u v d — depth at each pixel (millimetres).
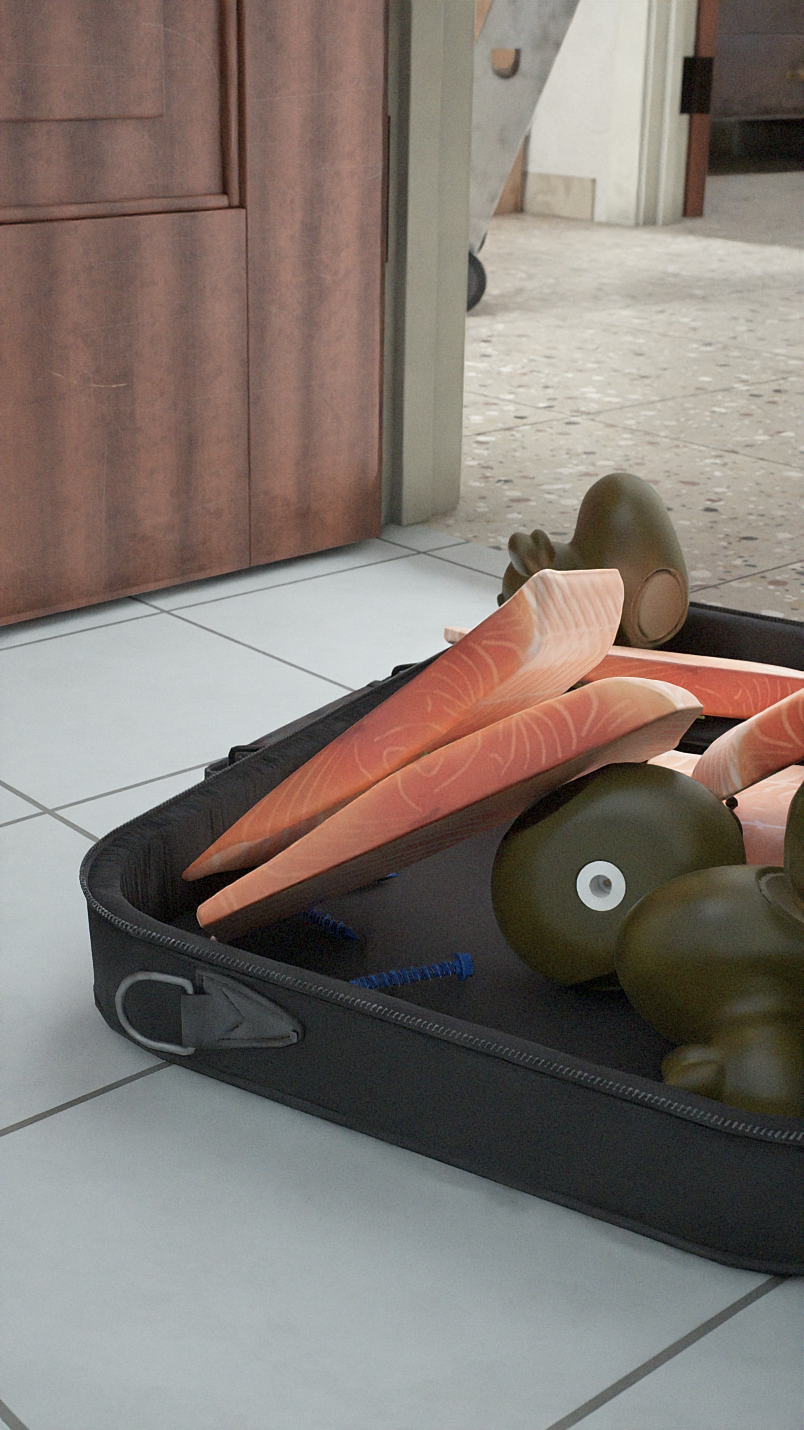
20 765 838
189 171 1015
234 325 1054
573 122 3077
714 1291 502
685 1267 511
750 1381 469
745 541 1220
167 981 569
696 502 1316
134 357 1012
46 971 661
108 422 1011
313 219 1073
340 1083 554
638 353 1890
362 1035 542
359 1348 478
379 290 1124
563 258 2610
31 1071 599
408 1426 452
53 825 778
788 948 523
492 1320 489
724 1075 513
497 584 1118
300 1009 552
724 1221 496
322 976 553
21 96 926
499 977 629
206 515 1078
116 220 979
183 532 1069
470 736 588
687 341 1965
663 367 1817
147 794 810
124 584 1050
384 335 1137
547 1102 514
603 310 2159
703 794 586
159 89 981
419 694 610
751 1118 487
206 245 1025
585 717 583
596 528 840
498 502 1305
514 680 604
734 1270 510
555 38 2027
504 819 646
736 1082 511
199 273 1027
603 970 590
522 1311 493
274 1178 546
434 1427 452
